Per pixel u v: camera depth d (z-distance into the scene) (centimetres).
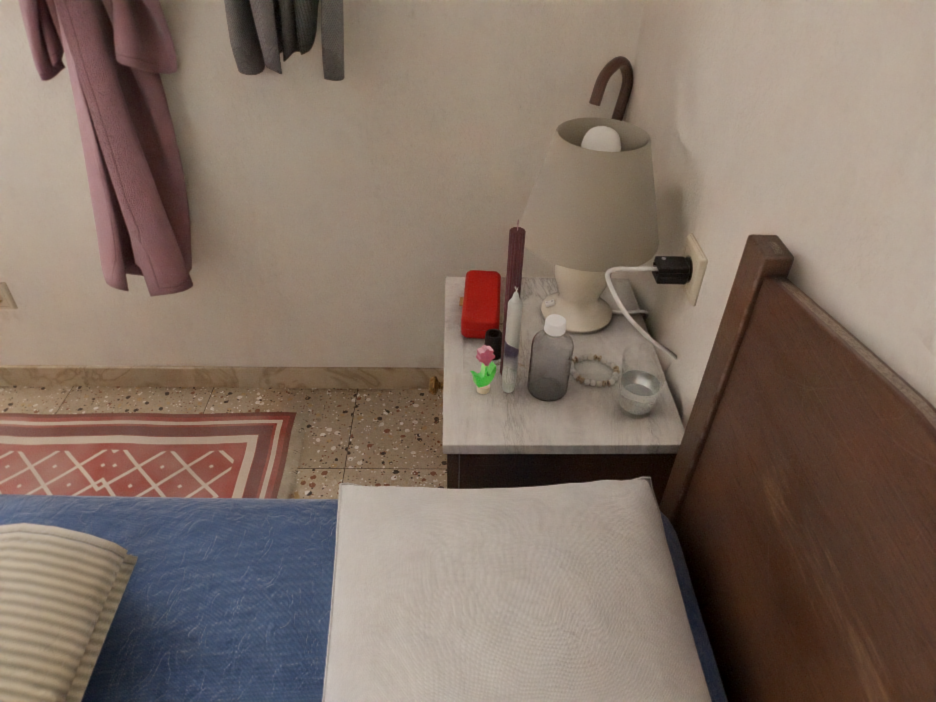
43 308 164.4
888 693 45.6
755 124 77.7
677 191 105.4
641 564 70.0
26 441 162.4
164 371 177.0
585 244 97.5
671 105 108.0
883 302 54.1
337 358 176.8
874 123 55.0
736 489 72.4
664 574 70.1
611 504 76.5
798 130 67.8
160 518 84.8
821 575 55.0
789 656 59.9
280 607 76.1
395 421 172.8
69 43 108.7
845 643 51.2
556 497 77.1
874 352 55.3
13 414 169.4
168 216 143.8
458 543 69.6
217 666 70.4
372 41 126.3
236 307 165.6
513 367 97.8
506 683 57.4
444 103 134.3
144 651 71.3
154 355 174.9
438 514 73.8
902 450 45.1
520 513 74.2
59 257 155.1
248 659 71.1
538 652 59.6
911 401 45.1
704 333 94.0
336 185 145.3
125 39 111.8
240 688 68.6
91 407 173.7
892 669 45.3
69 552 68.6
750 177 79.2
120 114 118.3
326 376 179.2
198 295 163.0
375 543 71.5
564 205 96.7
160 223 131.8
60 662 61.0
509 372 98.3
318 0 113.6
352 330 170.9
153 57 120.9
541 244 101.1
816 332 56.5
